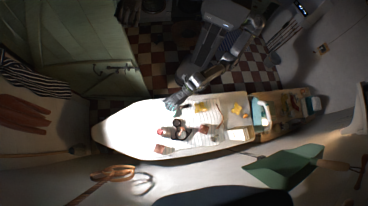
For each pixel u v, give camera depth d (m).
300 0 0.962
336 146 0.275
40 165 0.487
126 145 0.688
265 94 1.066
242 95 0.870
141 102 0.768
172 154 0.711
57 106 0.868
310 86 1.397
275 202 0.112
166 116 0.743
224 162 0.706
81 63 0.600
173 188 0.450
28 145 0.427
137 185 0.489
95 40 0.461
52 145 0.707
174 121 0.763
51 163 0.622
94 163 0.873
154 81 1.737
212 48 1.180
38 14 0.196
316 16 0.891
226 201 0.100
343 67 0.744
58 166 0.599
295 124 0.889
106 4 0.298
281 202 0.101
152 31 1.966
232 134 0.724
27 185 0.178
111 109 1.559
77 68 0.646
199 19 2.093
